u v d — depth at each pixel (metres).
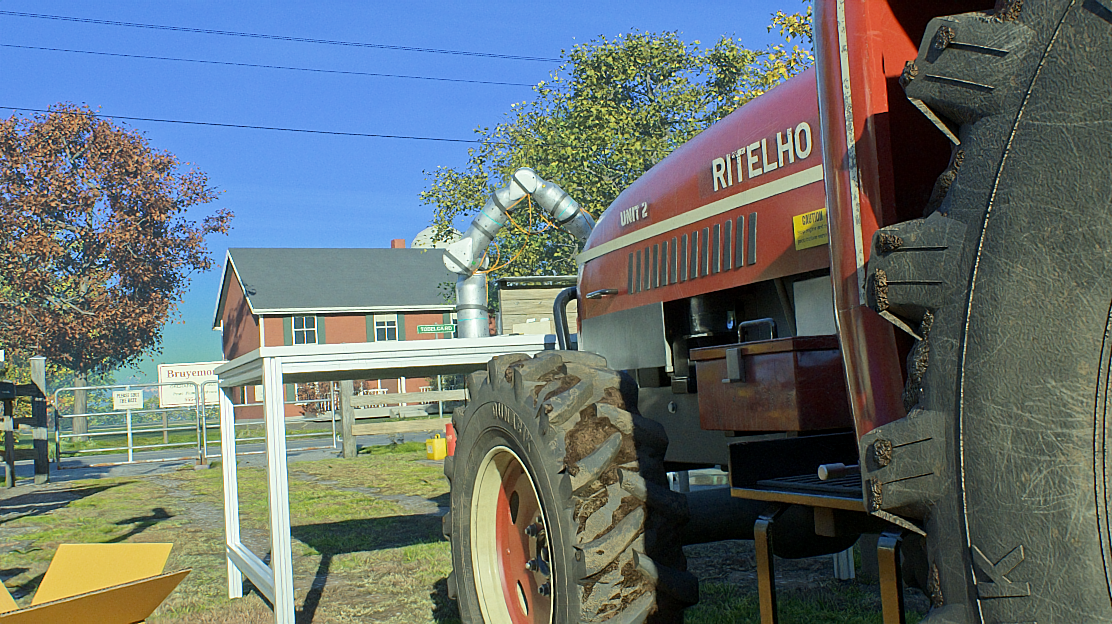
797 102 1.956
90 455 23.668
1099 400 0.742
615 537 1.801
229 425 4.119
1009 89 0.795
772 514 1.398
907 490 0.908
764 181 2.042
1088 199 0.735
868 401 0.997
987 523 0.821
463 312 4.418
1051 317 0.767
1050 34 0.757
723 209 2.175
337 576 4.559
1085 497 0.751
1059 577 0.767
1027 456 0.789
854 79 0.999
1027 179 0.777
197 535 6.322
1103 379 0.739
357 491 8.736
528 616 2.233
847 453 1.554
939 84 0.859
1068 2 0.742
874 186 0.985
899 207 1.113
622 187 32.735
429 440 13.027
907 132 1.126
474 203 33.873
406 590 4.111
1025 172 0.778
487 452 2.229
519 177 4.294
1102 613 0.740
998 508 0.812
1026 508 0.790
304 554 5.306
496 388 2.136
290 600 2.957
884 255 0.925
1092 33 0.722
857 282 1.006
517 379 2.033
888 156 0.987
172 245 39.444
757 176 2.063
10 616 1.705
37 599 2.269
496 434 2.163
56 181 37.529
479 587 2.306
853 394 1.017
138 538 6.301
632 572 1.826
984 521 0.824
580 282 2.913
